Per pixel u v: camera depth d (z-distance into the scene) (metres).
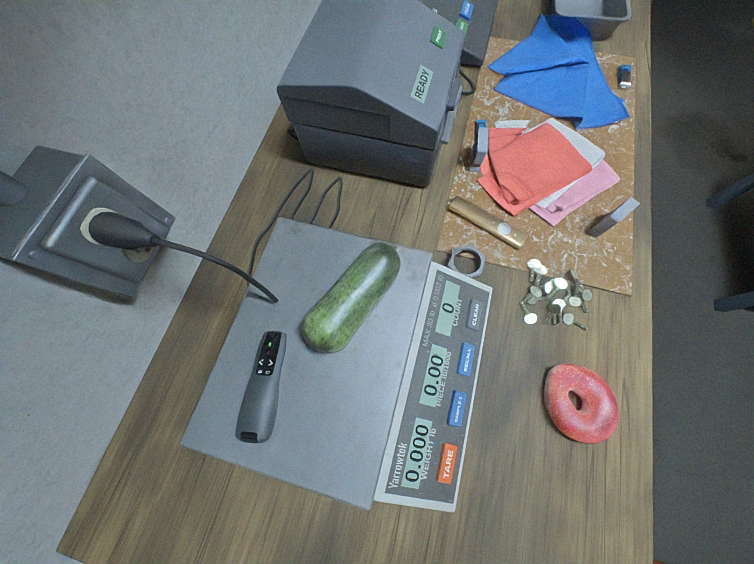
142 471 0.374
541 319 0.417
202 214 0.451
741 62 1.779
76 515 0.361
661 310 1.325
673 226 1.454
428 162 0.429
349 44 0.374
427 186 0.495
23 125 0.241
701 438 1.161
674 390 1.219
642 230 0.455
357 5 0.401
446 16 0.554
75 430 0.344
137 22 0.302
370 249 0.310
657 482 1.120
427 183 0.477
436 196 0.488
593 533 0.338
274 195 0.500
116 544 0.351
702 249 1.410
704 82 1.740
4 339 0.262
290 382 0.316
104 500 0.365
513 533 0.340
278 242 0.370
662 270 1.384
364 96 0.354
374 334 0.329
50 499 0.336
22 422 0.291
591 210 0.466
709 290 1.346
